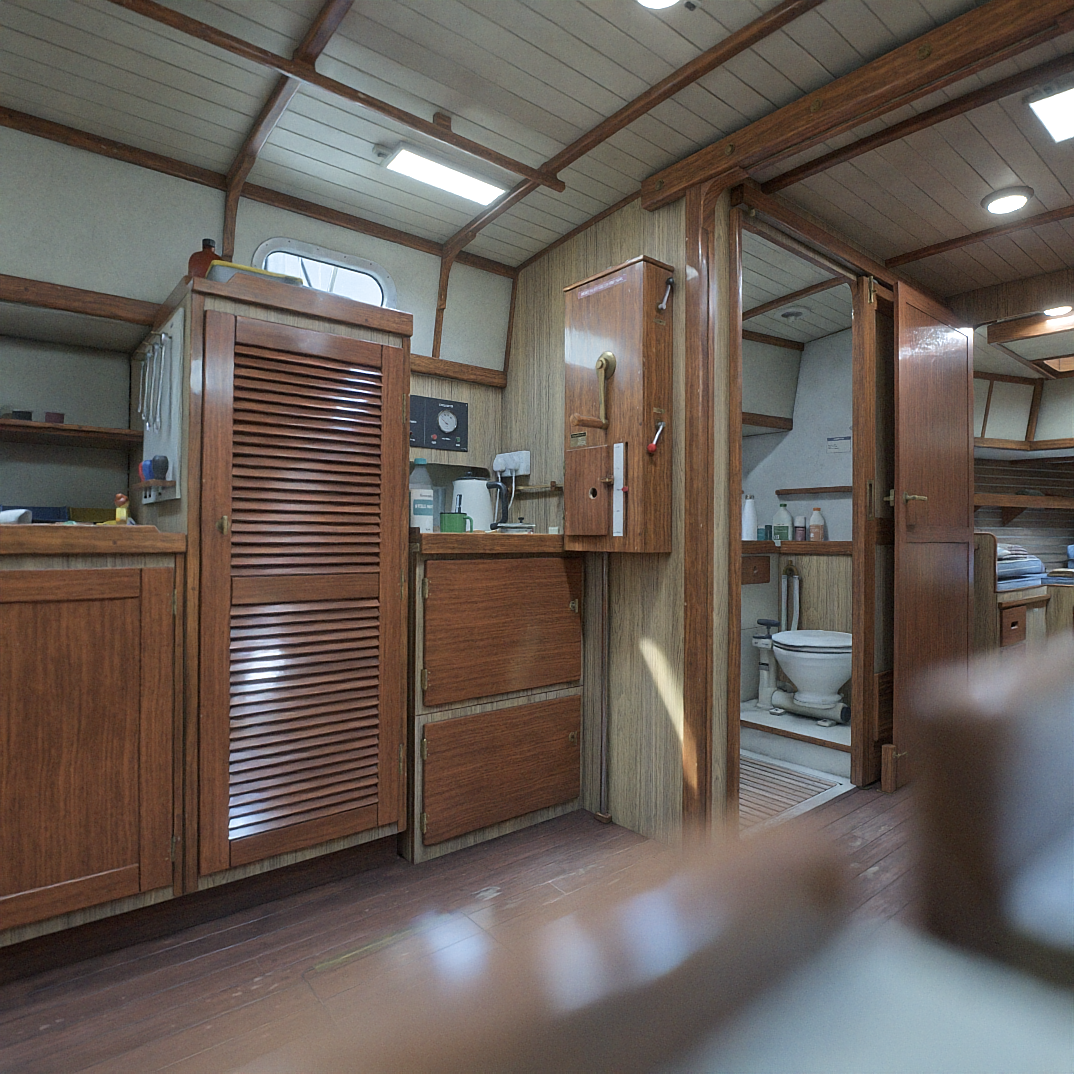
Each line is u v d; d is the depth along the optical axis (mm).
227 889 1537
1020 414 4106
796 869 93
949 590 2646
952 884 118
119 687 1352
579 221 2198
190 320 1448
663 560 1936
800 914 91
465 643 1876
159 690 1393
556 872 1758
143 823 1372
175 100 1559
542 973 67
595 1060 66
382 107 1548
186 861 1432
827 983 92
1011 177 1932
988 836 114
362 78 1523
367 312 1691
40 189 1609
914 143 1778
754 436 3635
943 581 2606
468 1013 61
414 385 2314
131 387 2052
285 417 1572
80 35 1357
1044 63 1447
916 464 2445
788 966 89
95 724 1325
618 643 2069
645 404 1842
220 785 1468
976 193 2030
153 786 1384
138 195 1737
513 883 1699
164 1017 1199
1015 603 3701
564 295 2284
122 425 2052
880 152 1825
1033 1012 86
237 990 1278
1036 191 2006
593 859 1831
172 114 1603
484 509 2267
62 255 1657
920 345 2476
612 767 2081
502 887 1679
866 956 98
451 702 1866
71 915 1304
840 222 2237
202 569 1449
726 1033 80
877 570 2426
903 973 94
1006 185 1977
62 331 1842
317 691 1608
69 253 1665
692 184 1818
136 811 1369
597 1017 67
